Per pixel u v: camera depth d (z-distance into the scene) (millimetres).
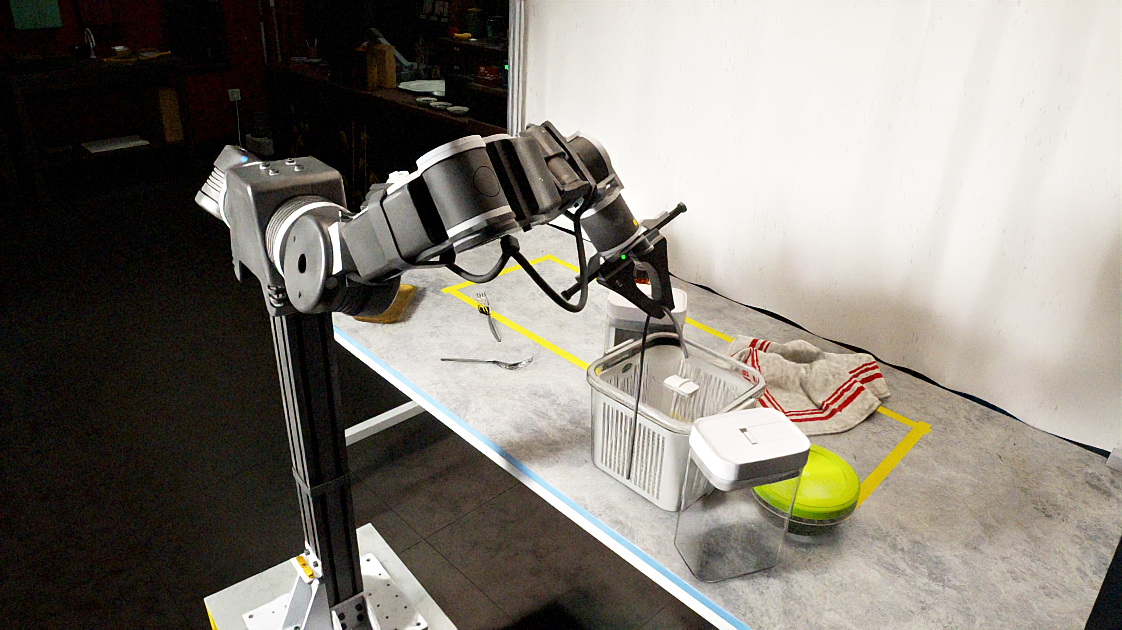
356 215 690
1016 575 973
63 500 2031
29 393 2491
